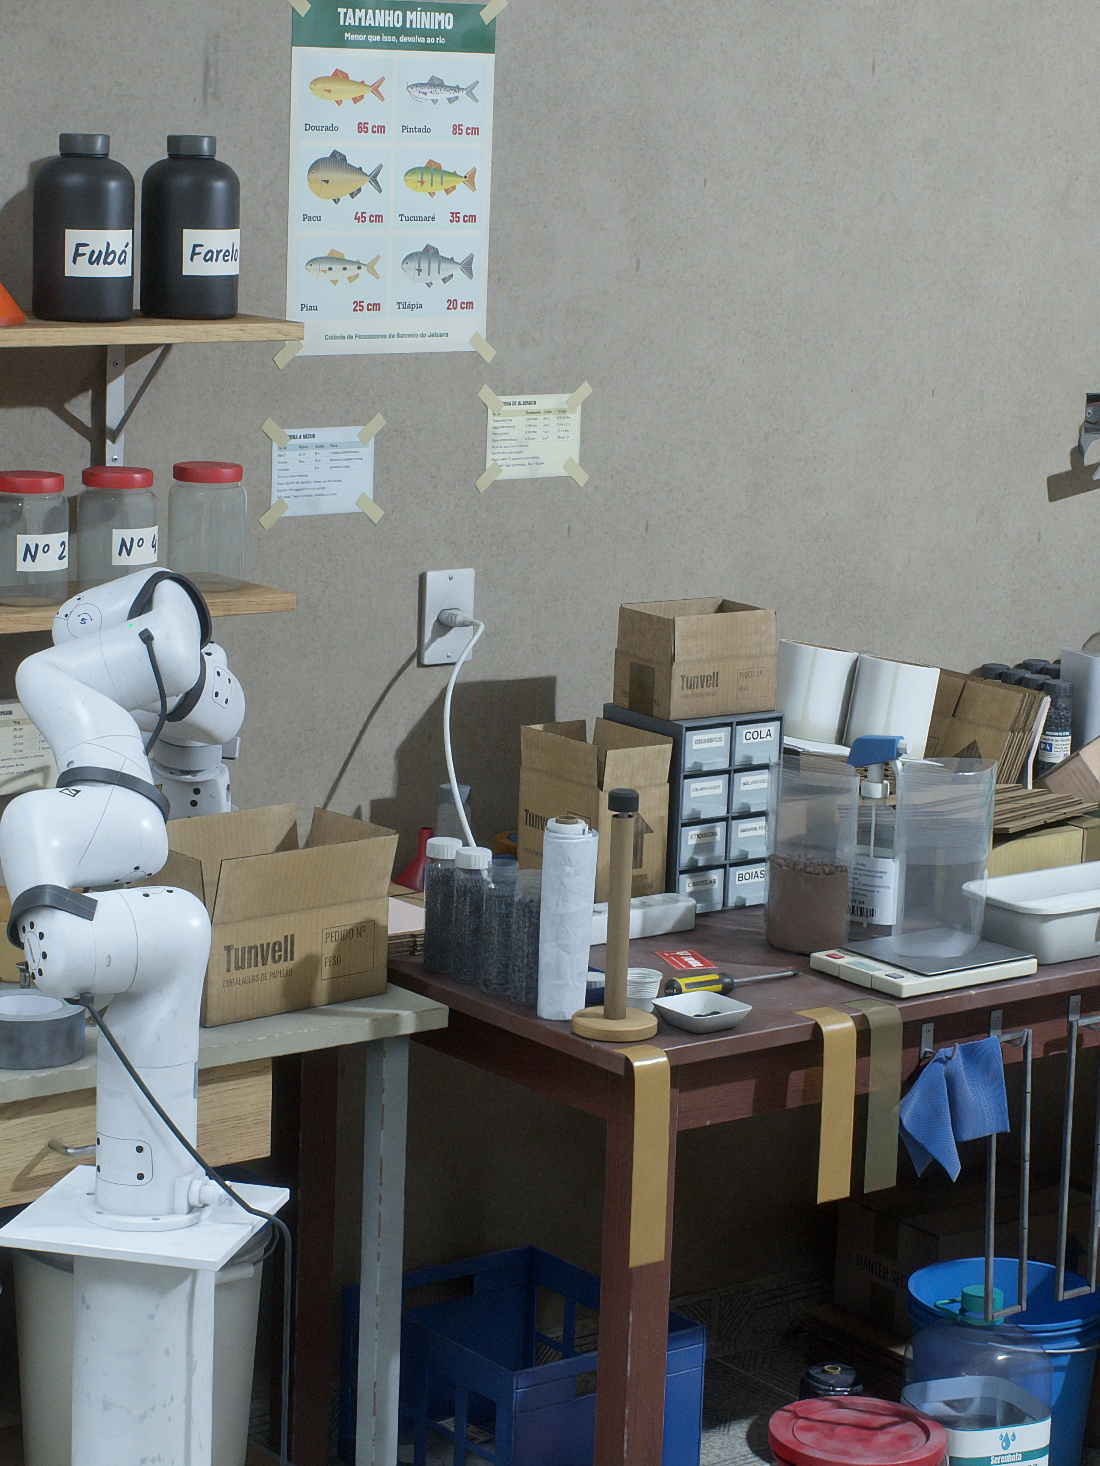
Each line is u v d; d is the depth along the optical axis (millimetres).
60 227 3795
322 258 4196
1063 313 4983
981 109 4816
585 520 4514
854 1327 4815
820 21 4611
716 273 4577
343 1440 4470
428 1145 4534
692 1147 4821
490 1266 4576
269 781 4281
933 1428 4165
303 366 4207
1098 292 5019
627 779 4190
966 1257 4742
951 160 4798
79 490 4047
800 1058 3891
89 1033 3687
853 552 4813
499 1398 4191
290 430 4210
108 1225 3289
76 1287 3332
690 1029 3765
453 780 4240
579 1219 4716
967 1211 4809
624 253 4477
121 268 3823
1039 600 5054
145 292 3919
